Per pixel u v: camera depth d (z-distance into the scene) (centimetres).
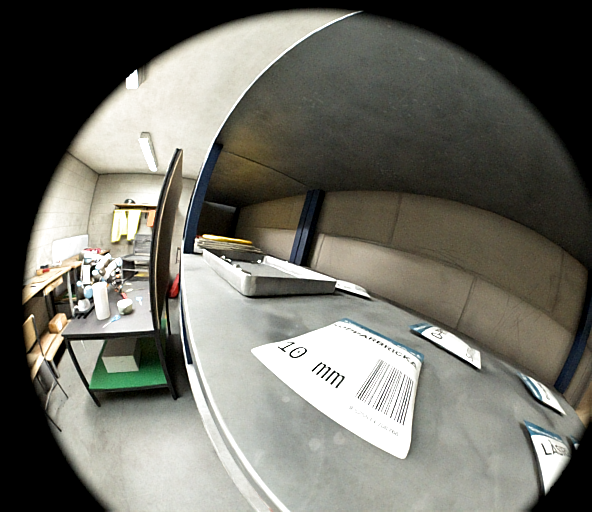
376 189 41.6
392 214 40.8
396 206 39.6
